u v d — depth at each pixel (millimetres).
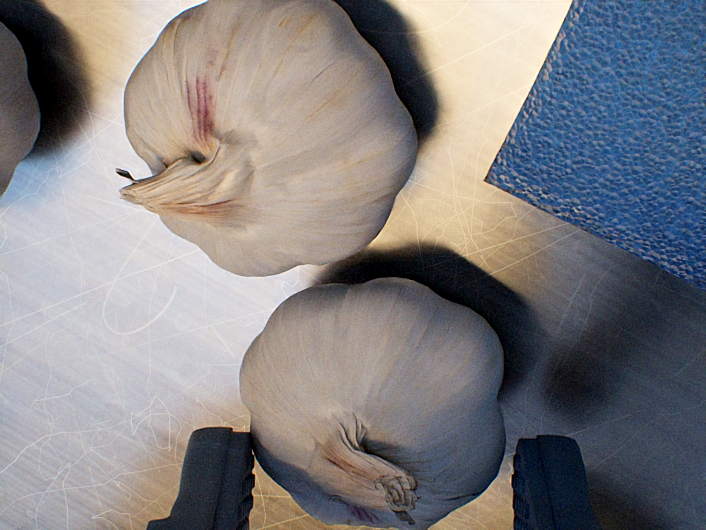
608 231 252
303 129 223
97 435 314
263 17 227
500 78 251
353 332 245
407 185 265
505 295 269
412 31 252
